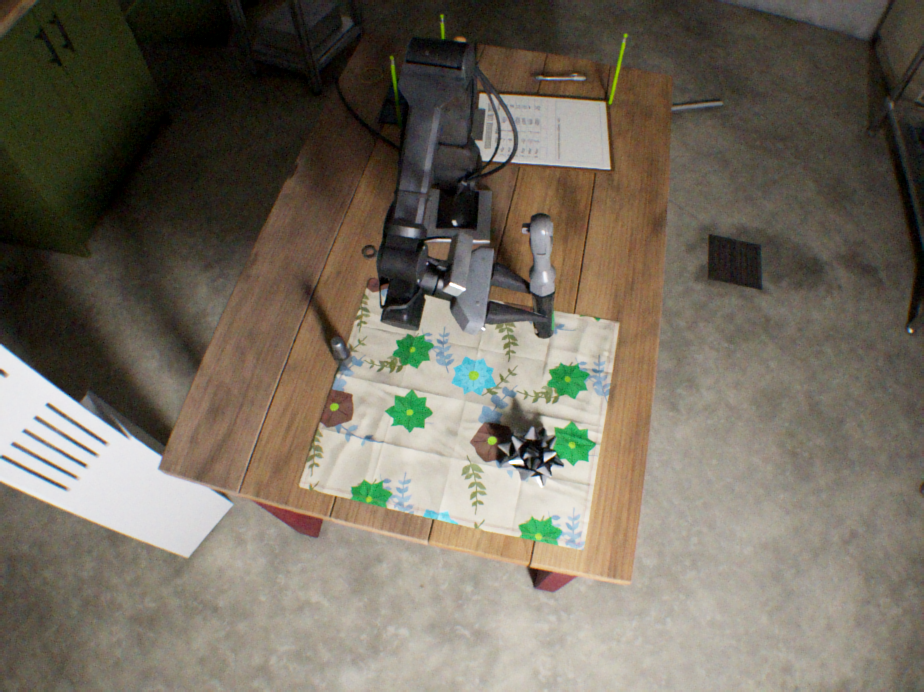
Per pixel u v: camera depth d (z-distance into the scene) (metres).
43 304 1.977
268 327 1.060
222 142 2.325
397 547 1.615
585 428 0.973
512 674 1.462
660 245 1.142
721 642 1.485
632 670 1.460
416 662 1.475
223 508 1.618
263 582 1.564
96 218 2.123
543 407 0.990
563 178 1.219
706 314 1.951
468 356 1.032
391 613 1.533
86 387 1.827
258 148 2.302
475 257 0.908
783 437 1.752
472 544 0.890
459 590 1.563
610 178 1.220
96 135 1.929
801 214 2.156
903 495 1.654
